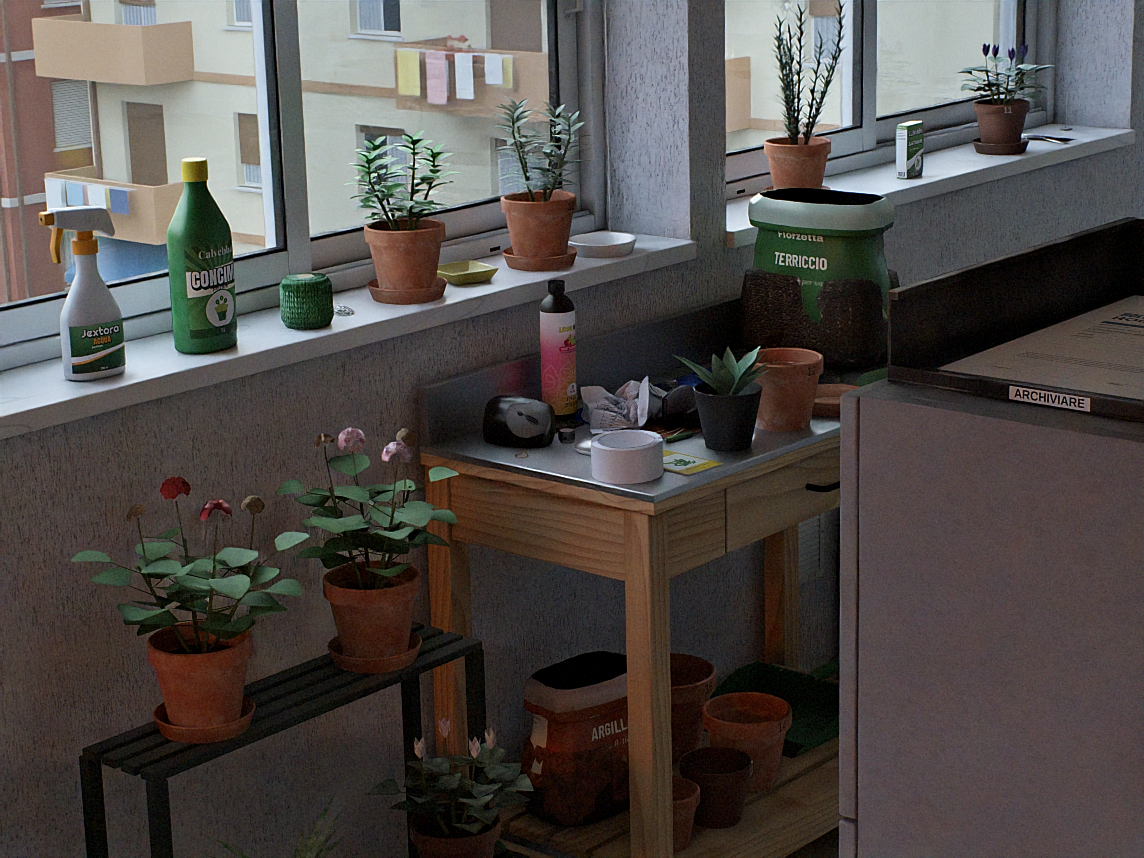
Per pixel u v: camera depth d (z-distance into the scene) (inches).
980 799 64.67
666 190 156.55
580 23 156.79
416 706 133.46
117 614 123.83
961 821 65.25
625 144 158.00
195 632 117.84
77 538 121.09
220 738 116.46
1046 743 62.90
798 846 145.07
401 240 137.30
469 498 137.47
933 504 63.62
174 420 124.80
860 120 182.17
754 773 146.31
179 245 125.83
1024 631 62.60
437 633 130.84
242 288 136.71
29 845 121.71
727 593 165.29
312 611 134.65
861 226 150.96
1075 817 62.80
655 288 154.08
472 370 140.91
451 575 139.59
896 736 66.08
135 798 126.67
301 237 139.60
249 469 129.36
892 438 64.04
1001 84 187.97
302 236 139.65
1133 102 199.34
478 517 137.32
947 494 63.26
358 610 124.02
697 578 162.34
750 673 163.18
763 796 147.06
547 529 133.91
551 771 141.78
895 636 65.37
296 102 137.74
